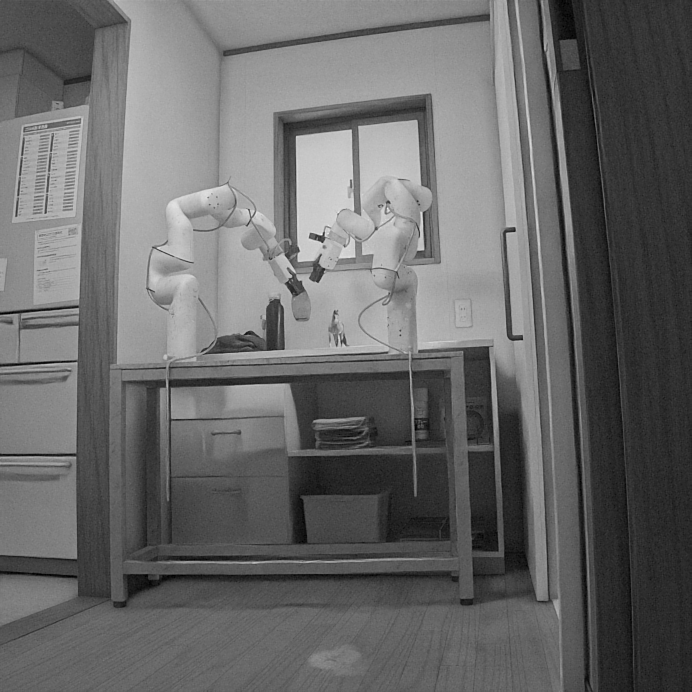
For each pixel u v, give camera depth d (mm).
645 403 696
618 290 715
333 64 3131
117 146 2262
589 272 745
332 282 2997
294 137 3230
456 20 3030
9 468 2430
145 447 2353
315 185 3188
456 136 2973
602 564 704
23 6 2754
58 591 2155
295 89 3151
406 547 2237
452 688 1276
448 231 2926
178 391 2539
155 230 2515
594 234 749
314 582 2283
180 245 2216
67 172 2537
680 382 691
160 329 2518
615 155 733
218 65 3209
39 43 3051
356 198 3102
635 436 694
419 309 2908
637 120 733
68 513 2361
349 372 2009
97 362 2173
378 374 2317
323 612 1887
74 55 3184
